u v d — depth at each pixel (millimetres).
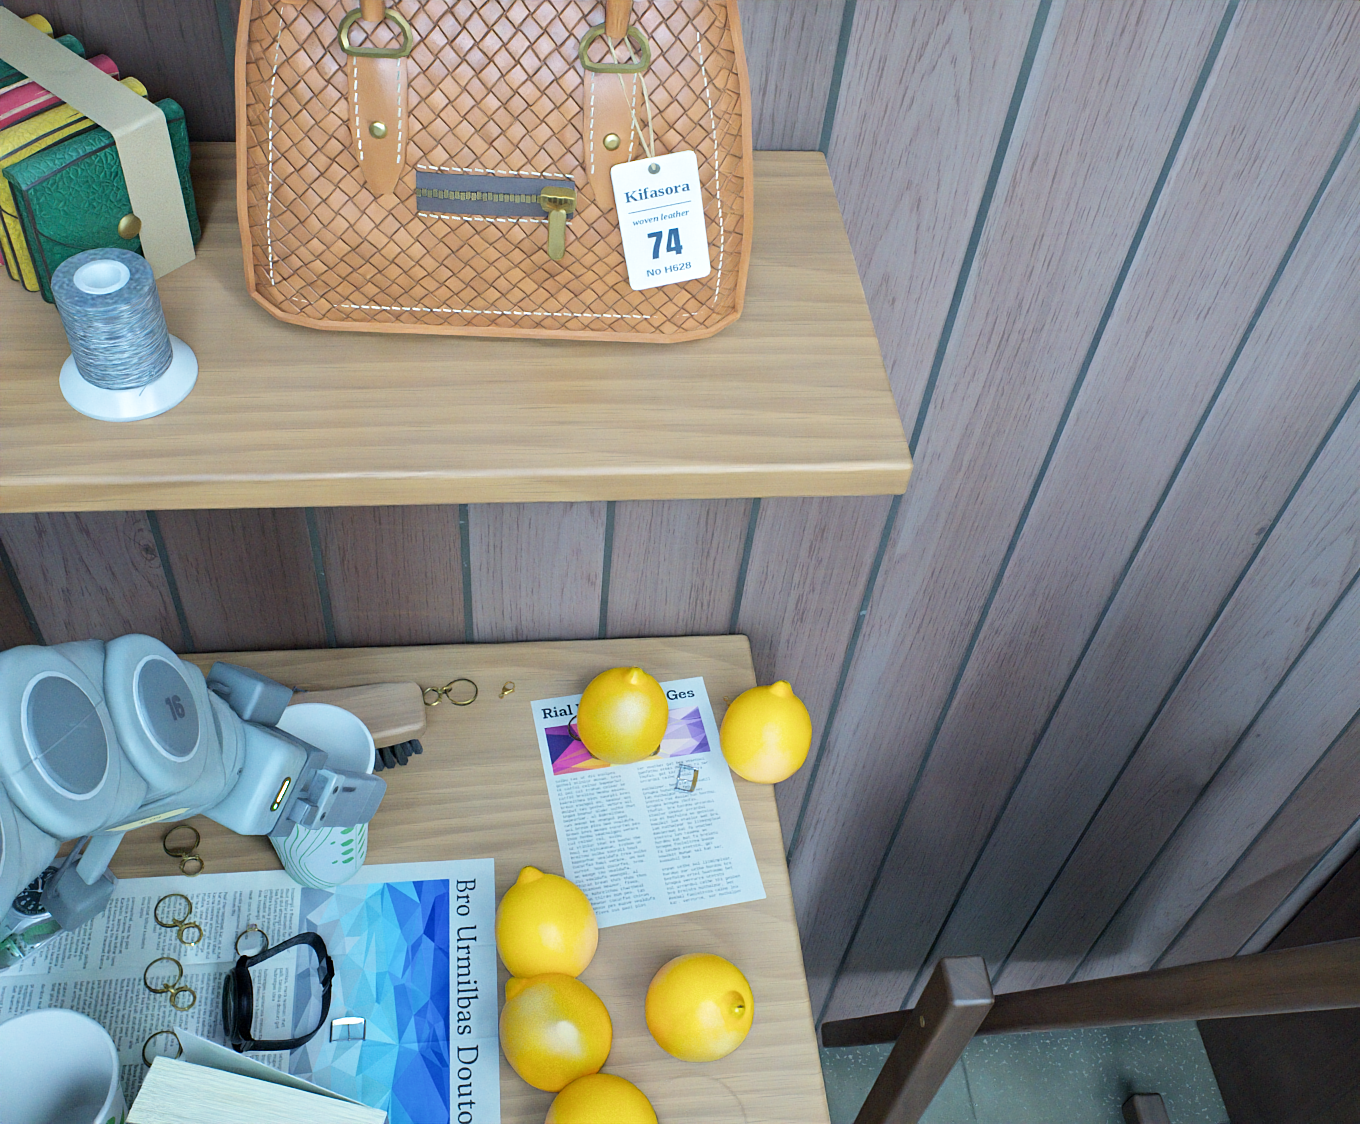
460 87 534
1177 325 871
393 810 939
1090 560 1046
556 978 817
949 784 1282
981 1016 940
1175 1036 1819
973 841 1375
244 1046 810
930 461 942
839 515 974
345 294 586
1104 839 1404
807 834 1326
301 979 859
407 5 522
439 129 542
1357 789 1382
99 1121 692
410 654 1020
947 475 955
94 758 546
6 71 596
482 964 875
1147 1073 1784
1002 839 1378
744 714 943
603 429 593
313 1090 652
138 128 575
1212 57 729
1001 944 1576
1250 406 936
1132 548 1041
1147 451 959
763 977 888
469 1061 837
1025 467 958
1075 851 1420
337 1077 823
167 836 909
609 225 569
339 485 567
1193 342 884
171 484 556
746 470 588
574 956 836
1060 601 1082
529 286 588
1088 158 767
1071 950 1612
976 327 854
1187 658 1165
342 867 882
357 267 575
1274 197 802
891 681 1142
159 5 643
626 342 629
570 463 579
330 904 891
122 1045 824
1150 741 1264
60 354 591
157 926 871
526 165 552
